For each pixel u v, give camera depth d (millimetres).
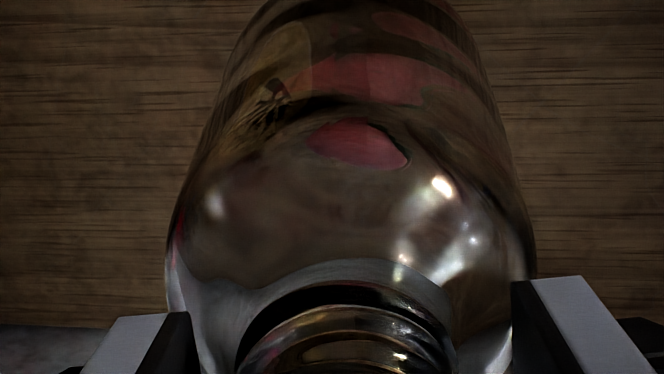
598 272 227
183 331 106
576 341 88
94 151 234
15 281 261
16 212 248
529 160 215
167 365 97
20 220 250
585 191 217
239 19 210
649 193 214
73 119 230
